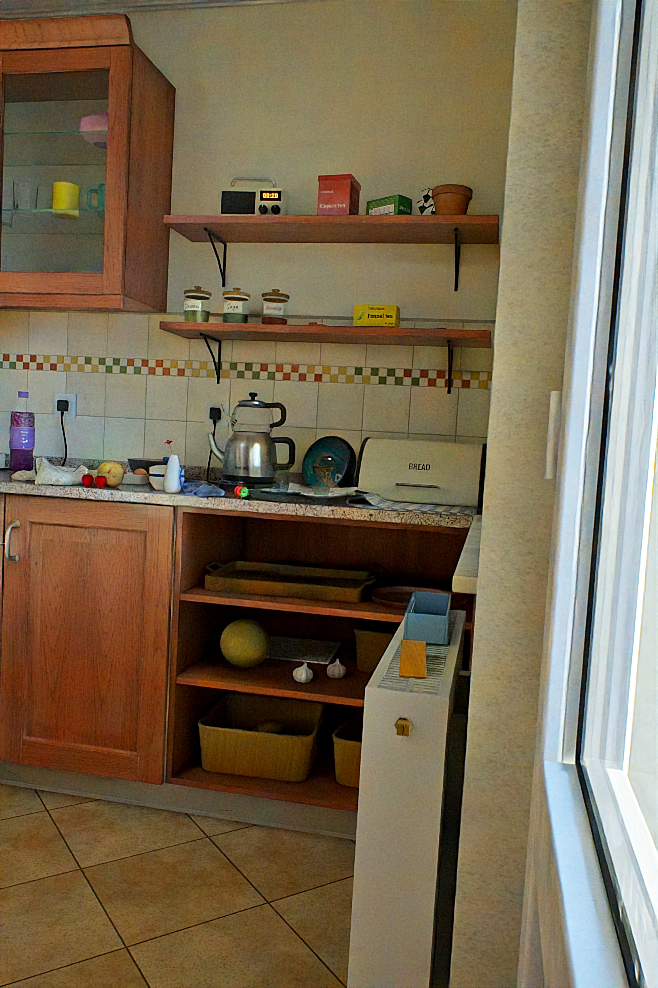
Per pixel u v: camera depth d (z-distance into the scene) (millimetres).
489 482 779
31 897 1778
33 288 2409
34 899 1771
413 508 1957
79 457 2763
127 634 2141
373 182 2505
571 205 748
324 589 2131
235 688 2110
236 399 2632
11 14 2713
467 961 813
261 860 1986
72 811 2183
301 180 2552
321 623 2606
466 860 807
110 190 2338
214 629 2419
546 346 761
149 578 2116
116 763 2170
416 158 2474
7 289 2427
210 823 2159
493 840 800
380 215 2275
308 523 2595
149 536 2109
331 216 2304
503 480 776
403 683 1088
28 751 2224
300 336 2423
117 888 1831
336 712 2614
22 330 2778
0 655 2225
